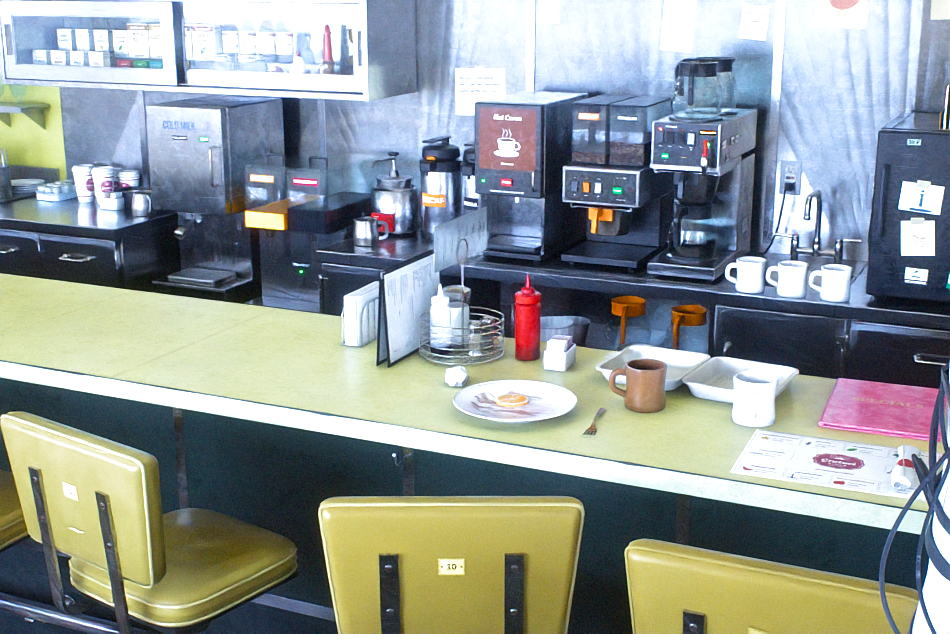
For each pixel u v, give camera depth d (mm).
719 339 3919
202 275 4935
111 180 5306
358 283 4423
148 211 5055
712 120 3900
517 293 3044
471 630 2208
